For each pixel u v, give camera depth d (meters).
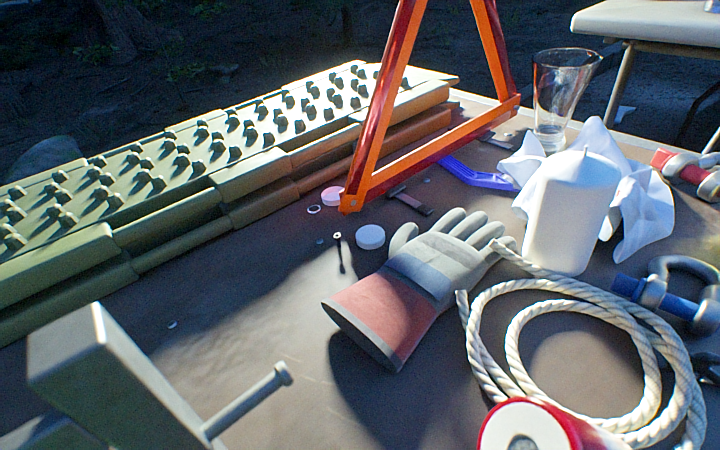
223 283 0.483
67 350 0.128
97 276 0.475
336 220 0.555
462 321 0.376
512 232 0.486
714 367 0.323
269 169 0.551
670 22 0.683
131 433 0.155
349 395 0.346
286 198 0.591
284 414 0.341
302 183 0.599
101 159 0.608
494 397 0.318
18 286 0.423
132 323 0.450
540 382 0.333
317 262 0.491
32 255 0.443
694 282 0.392
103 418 0.143
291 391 0.357
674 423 0.282
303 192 0.607
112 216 0.492
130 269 0.493
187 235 0.525
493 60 0.604
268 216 0.586
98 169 0.580
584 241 0.382
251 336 0.412
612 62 2.415
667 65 2.358
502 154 0.638
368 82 0.763
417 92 0.685
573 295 0.392
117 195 0.502
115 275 0.484
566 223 0.371
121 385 0.141
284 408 0.345
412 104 0.668
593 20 0.778
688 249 0.427
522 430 0.226
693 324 0.336
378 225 0.533
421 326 0.366
